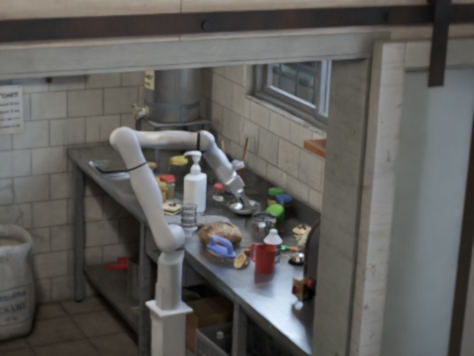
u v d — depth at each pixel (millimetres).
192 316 5145
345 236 2504
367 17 2283
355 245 2481
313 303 4109
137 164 4197
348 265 2505
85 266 6159
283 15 2197
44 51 2040
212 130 5782
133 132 4203
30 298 5699
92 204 6100
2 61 2011
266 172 5274
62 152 5936
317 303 2651
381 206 2419
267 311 4024
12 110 5741
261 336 5107
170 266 4268
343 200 2497
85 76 5870
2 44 2005
